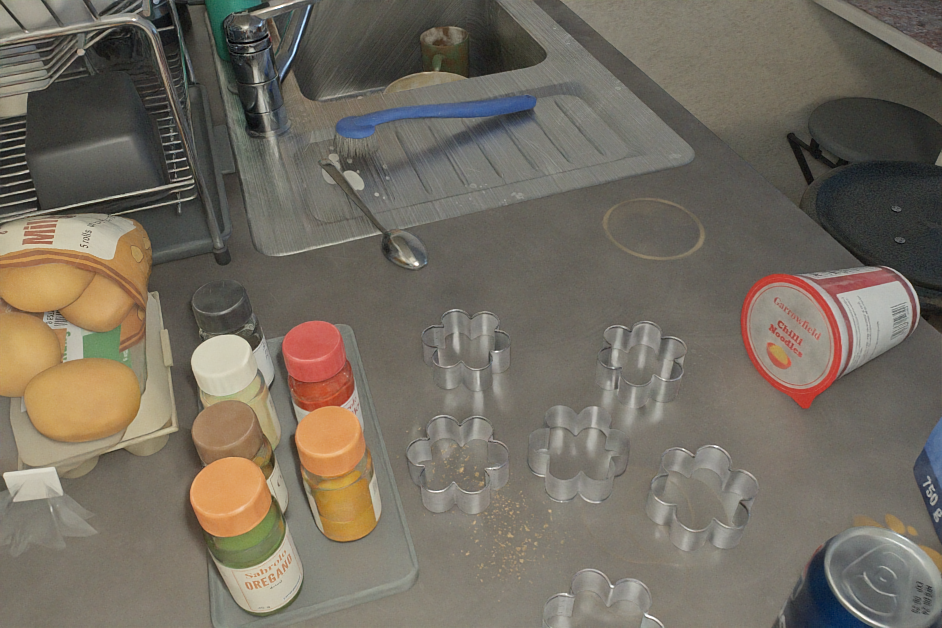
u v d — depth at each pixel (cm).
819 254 69.1
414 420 56.5
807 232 71.5
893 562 34.6
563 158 83.3
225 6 96.0
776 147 194.2
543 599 46.1
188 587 47.2
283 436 55.7
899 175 125.6
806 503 50.3
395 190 79.7
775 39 171.7
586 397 57.6
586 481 49.7
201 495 38.9
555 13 110.8
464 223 74.0
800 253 69.3
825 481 51.5
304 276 68.9
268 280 68.6
